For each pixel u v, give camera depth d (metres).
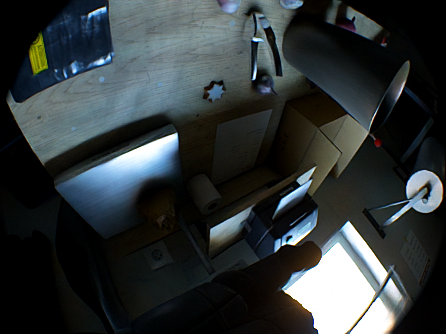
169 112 0.434
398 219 0.798
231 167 0.765
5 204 0.609
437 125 0.712
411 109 1.844
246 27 0.355
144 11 0.238
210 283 0.057
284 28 0.410
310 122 0.596
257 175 0.864
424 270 0.595
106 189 0.413
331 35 0.325
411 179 0.563
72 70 0.222
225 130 0.590
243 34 0.372
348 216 0.799
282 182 0.548
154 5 0.238
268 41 0.337
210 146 0.606
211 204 0.642
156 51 0.310
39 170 0.713
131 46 0.275
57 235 0.491
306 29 0.371
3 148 0.369
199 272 0.627
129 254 0.623
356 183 0.921
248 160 0.801
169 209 0.476
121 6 0.208
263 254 0.547
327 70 0.361
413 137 1.319
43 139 0.274
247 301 0.054
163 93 0.388
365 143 1.141
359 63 0.284
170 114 0.439
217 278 0.061
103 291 0.473
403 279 0.590
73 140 0.326
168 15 0.266
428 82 1.602
